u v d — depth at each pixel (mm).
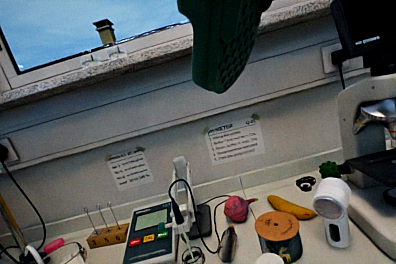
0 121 734
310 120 740
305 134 751
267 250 429
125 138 705
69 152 715
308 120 740
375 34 340
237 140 753
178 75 703
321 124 743
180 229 431
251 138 752
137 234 582
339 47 635
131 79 705
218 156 767
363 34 343
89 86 709
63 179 785
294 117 737
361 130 440
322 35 677
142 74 701
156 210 642
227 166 777
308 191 637
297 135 752
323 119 739
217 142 755
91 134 701
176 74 702
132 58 577
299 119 739
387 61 346
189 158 769
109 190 797
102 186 793
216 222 616
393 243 350
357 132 446
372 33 341
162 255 509
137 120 691
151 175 782
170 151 763
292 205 538
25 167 774
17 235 581
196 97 675
